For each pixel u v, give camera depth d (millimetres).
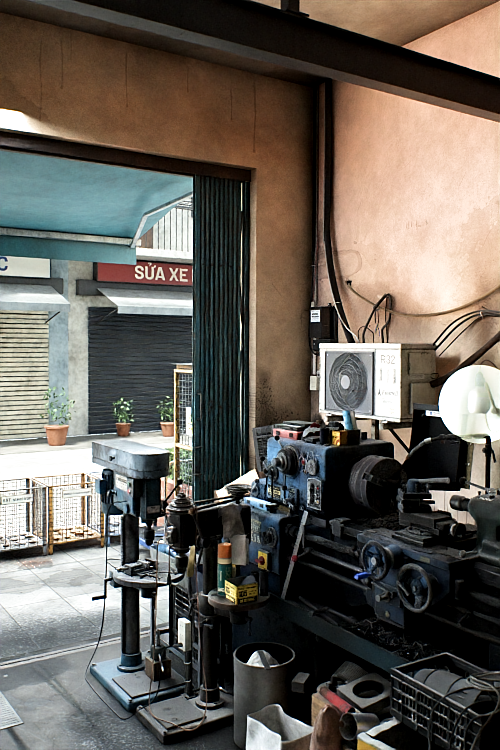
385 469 3293
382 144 4417
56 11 3838
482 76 3195
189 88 4465
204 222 4664
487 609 2659
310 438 3514
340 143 4740
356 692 3040
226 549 3361
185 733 3294
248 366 4840
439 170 4045
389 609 2869
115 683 3736
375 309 4410
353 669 3195
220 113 4587
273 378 4859
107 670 3886
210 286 4675
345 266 4715
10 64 3884
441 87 3089
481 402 3170
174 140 4420
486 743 2092
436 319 4078
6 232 5504
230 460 4790
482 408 3052
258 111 4739
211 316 4684
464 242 3906
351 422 3489
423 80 3030
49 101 4003
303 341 4984
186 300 14923
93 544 6552
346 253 4705
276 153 4824
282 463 3507
